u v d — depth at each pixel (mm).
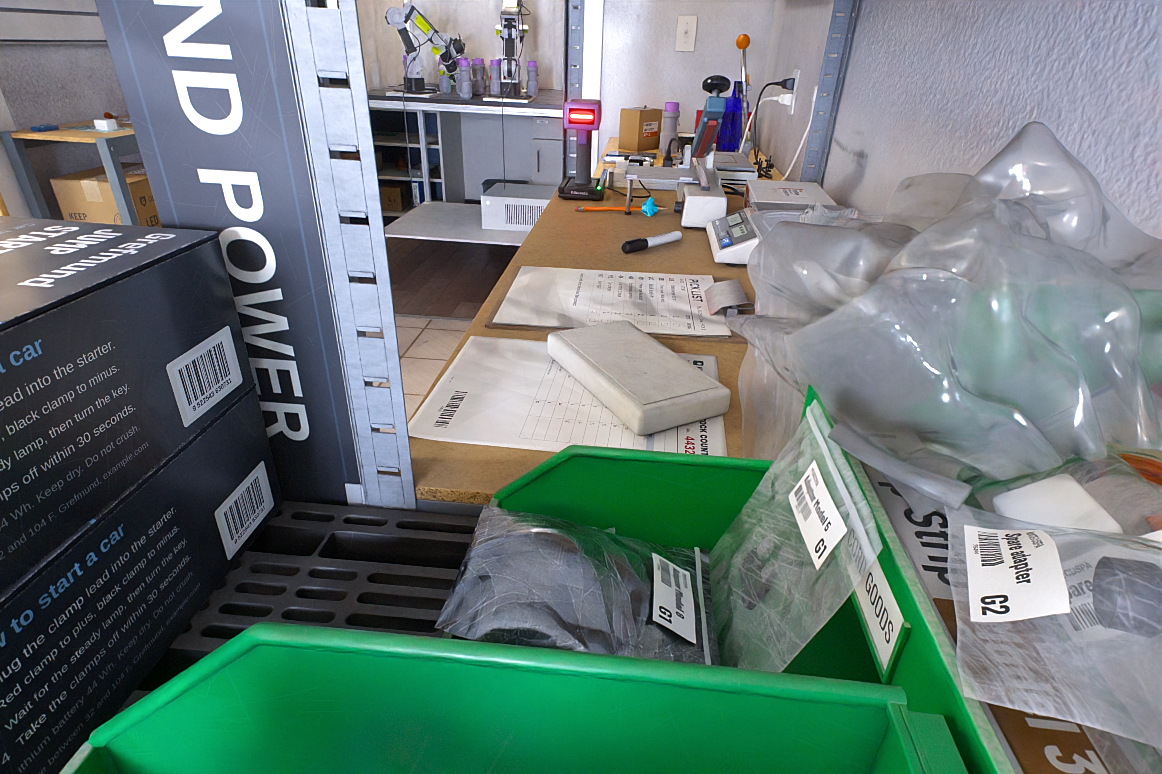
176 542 384
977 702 210
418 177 4295
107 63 2187
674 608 355
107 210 1986
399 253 3954
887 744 223
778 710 226
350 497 505
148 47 367
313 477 502
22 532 289
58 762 316
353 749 261
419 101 3118
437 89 3518
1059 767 208
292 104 374
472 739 250
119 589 343
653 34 2397
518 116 4494
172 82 375
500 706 240
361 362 446
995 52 800
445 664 232
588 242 1096
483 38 3767
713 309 815
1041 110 698
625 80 2476
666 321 788
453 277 3605
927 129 972
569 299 843
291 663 239
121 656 349
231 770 275
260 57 364
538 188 3792
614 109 2527
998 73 789
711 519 446
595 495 446
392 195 4399
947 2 943
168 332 364
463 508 502
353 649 229
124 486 343
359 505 508
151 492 361
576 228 1172
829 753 234
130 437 344
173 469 377
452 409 598
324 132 376
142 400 350
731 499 436
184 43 364
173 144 391
